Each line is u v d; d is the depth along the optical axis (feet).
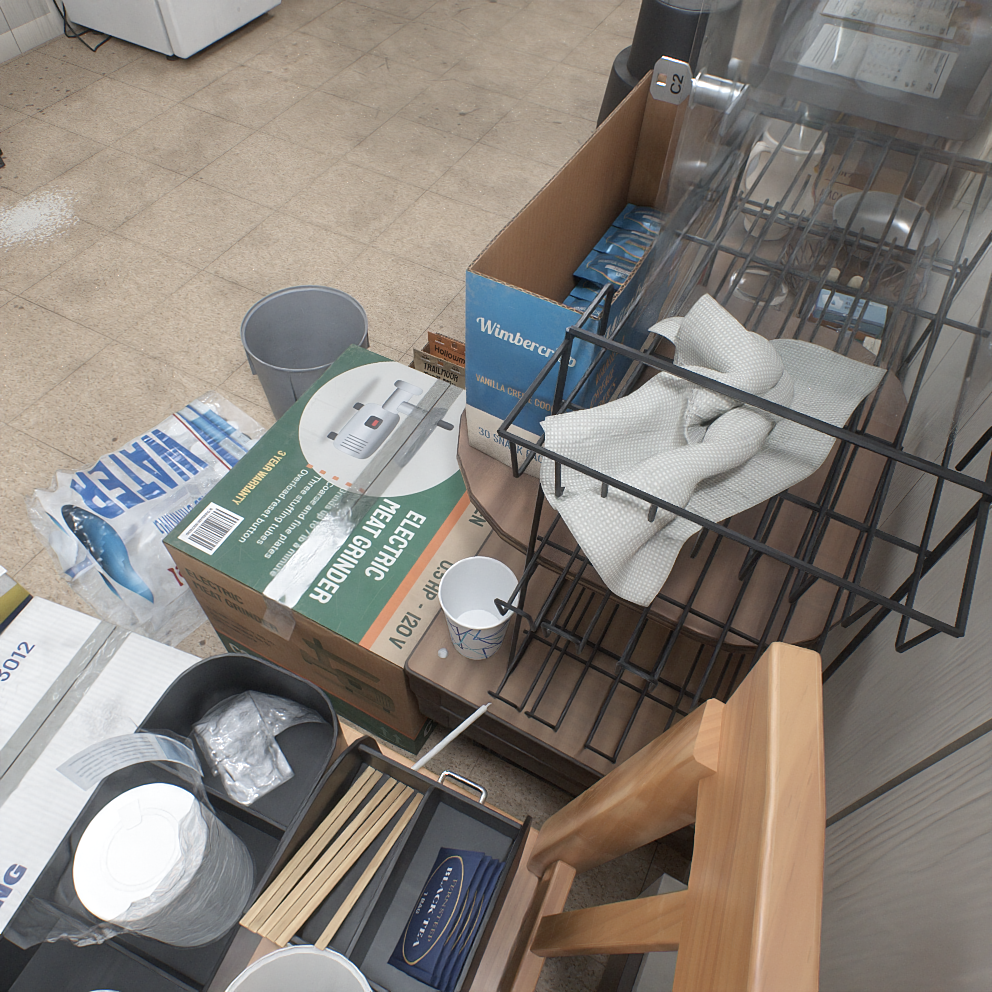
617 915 1.546
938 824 1.468
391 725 3.773
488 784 3.959
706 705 1.347
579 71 8.667
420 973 1.480
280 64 8.511
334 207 6.961
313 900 1.515
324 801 1.670
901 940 1.420
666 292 2.566
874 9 5.711
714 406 1.543
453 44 8.953
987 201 3.765
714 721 1.333
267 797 2.441
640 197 3.026
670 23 6.711
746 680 1.251
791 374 1.807
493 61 8.741
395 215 6.922
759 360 1.536
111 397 5.479
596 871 3.734
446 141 7.699
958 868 1.334
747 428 1.485
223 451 4.306
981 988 1.138
